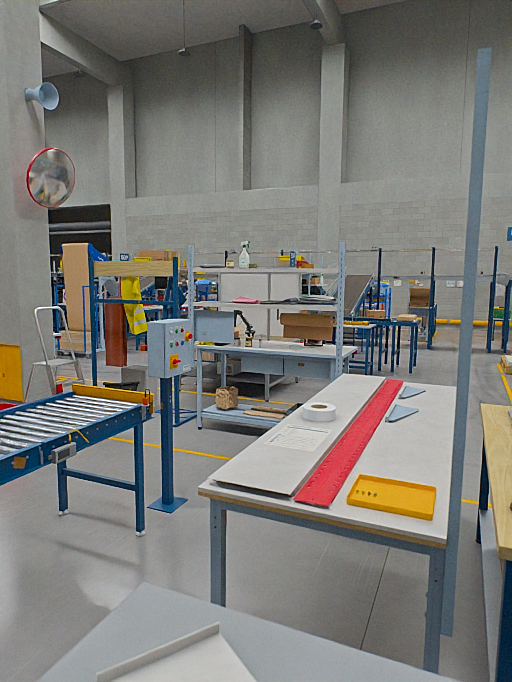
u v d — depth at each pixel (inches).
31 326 208.43
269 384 243.74
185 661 33.29
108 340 219.38
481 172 45.53
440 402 106.00
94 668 32.99
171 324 120.95
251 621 37.66
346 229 664.51
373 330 306.26
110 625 37.08
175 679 31.79
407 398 109.29
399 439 81.10
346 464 68.47
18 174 197.97
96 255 370.65
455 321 619.33
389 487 62.02
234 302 185.25
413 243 631.48
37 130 205.30
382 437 82.05
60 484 124.14
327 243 677.36
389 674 32.73
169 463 129.66
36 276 209.31
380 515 54.86
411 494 60.06
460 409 48.64
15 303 202.76
